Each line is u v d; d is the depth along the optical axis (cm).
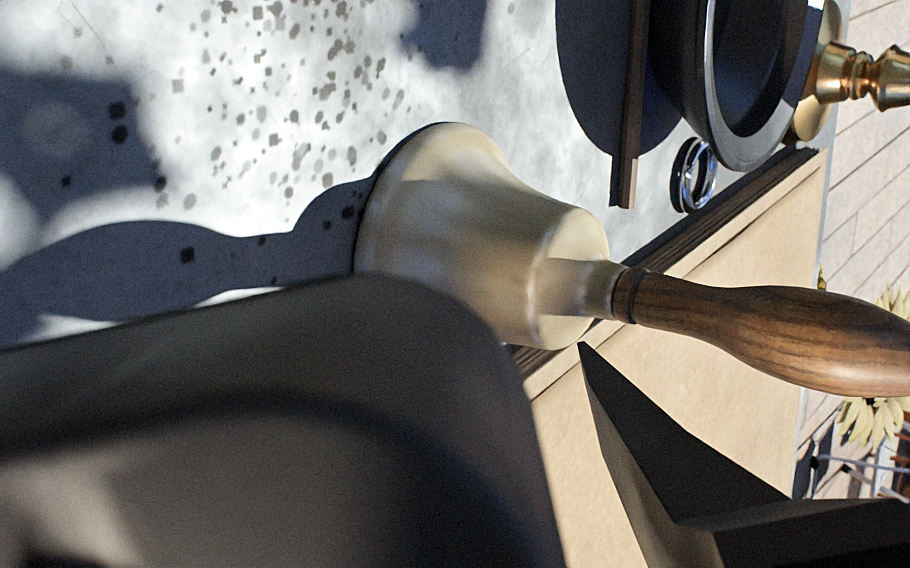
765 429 60.3
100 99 21.2
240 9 23.7
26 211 20.4
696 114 39.1
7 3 19.2
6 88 19.5
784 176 54.4
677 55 37.6
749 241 50.5
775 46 46.1
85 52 20.7
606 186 40.7
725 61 45.7
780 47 46.0
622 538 45.6
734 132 43.3
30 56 19.8
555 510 5.4
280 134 25.6
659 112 43.2
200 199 24.0
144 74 22.0
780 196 53.4
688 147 46.1
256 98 24.7
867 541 10.6
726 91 45.1
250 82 24.4
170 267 23.7
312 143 26.6
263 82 24.7
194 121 23.3
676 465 14.3
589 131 38.6
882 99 52.8
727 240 48.3
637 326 41.8
